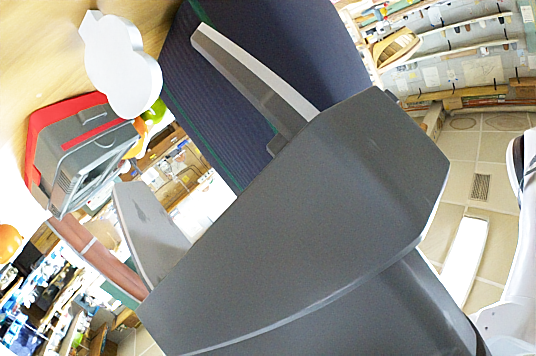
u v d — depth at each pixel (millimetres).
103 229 1927
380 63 607
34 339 808
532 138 85
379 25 633
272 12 95
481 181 1208
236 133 185
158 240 84
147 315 51
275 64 115
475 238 906
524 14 626
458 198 1281
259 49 112
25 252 1347
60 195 138
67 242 508
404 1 1290
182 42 140
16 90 61
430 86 2106
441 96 1915
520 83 1024
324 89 119
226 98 159
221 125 189
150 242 80
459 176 1413
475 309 679
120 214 79
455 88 1841
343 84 132
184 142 1795
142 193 95
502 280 664
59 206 150
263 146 177
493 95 1350
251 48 114
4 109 60
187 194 2231
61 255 1397
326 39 122
